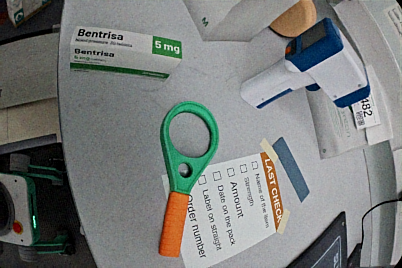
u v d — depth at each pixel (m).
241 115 0.265
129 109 0.201
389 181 0.390
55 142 0.913
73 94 0.177
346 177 0.374
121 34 0.165
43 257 0.700
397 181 0.331
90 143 0.175
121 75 0.203
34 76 0.652
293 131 0.309
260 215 0.239
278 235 0.246
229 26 0.254
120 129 0.192
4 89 0.603
